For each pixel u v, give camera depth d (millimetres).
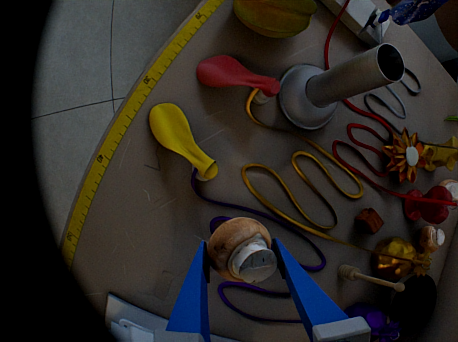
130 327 172
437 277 514
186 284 125
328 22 443
